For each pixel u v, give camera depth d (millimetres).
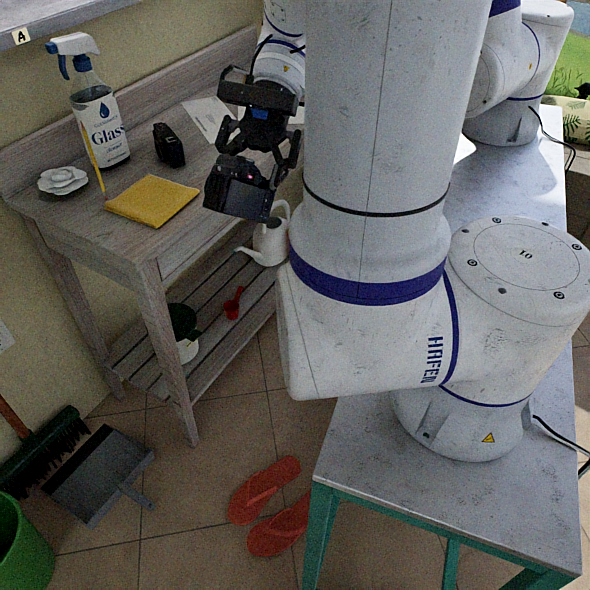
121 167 1098
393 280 419
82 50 929
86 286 1338
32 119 1021
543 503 619
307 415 1567
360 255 416
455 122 361
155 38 1209
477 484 635
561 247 523
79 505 1372
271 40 791
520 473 645
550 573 591
